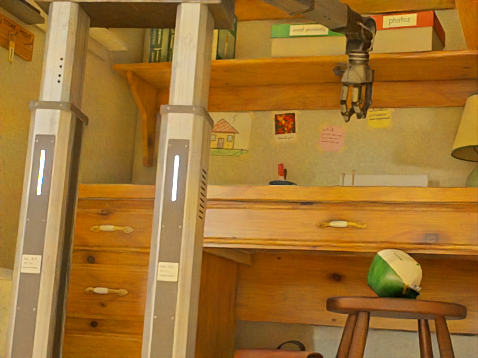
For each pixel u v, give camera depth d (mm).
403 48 2636
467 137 2512
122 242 2472
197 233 1653
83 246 2514
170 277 1601
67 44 1727
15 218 2432
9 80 2401
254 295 2856
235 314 2864
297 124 2949
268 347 2839
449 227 2195
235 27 3032
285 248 2340
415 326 2677
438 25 2681
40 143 1682
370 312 2052
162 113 1668
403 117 2840
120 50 3017
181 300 1597
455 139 2579
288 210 2336
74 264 2514
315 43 2747
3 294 1892
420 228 2217
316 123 2929
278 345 2830
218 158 3017
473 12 1884
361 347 2009
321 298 2785
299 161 2923
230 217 2384
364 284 2750
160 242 1615
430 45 2606
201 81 1686
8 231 2401
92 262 2512
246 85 3013
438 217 2208
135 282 2436
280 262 2849
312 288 2800
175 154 1642
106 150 2927
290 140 2946
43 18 2456
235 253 2727
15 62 2427
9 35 2348
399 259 2075
